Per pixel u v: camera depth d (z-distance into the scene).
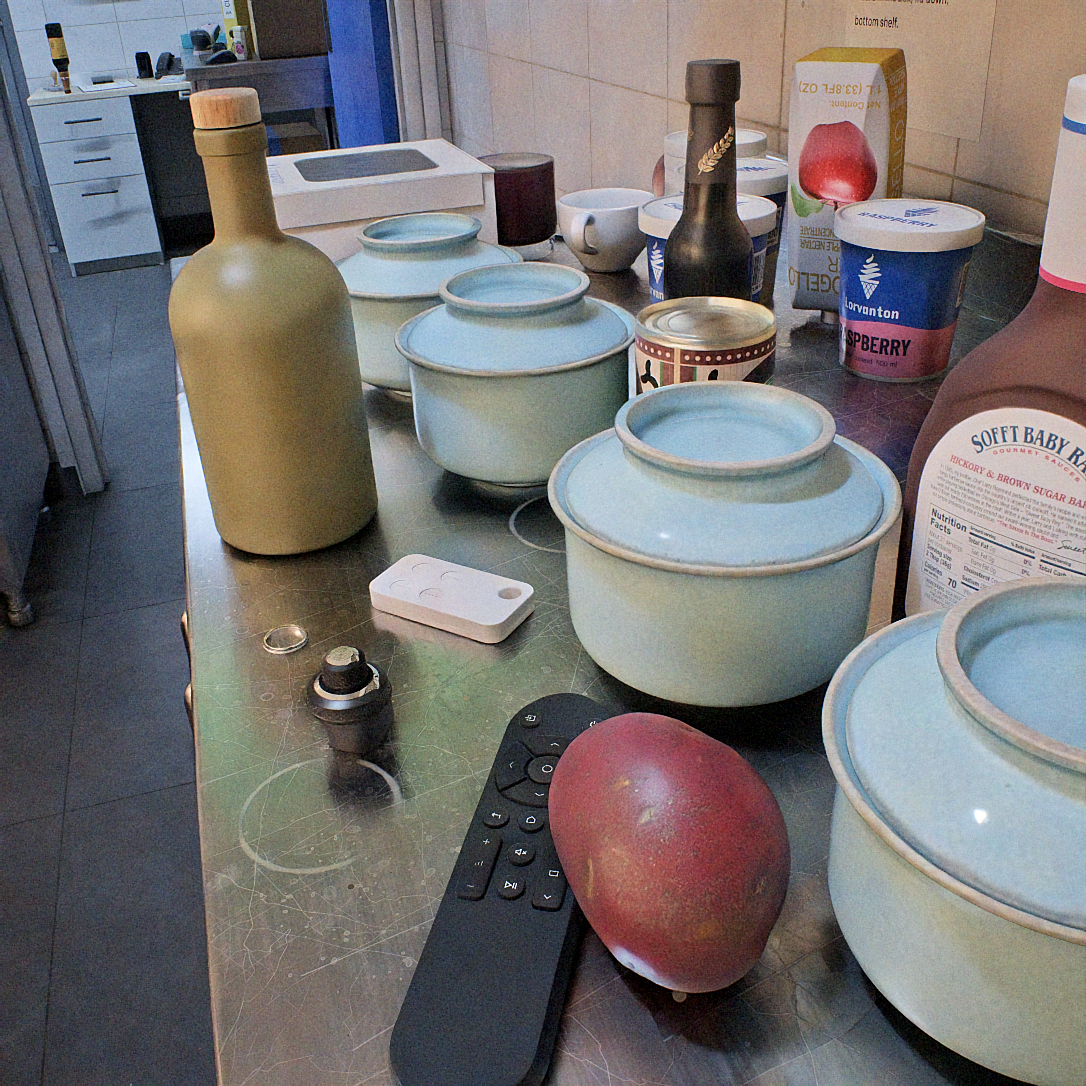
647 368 0.542
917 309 0.696
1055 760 0.240
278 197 0.885
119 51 4.716
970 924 0.249
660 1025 0.307
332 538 0.558
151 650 2.066
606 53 1.548
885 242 0.675
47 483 2.638
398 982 0.325
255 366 0.501
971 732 0.264
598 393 0.573
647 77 1.430
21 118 4.838
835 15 0.997
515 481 0.585
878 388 0.720
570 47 1.683
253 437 0.519
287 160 1.031
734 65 0.596
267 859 0.372
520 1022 0.294
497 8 2.010
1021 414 0.344
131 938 1.453
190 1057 1.288
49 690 1.965
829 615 0.393
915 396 0.705
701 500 0.385
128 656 2.051
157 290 4.332
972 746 0.263
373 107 2.696
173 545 2.432
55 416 2.567
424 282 0.680
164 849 1.599
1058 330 0.329
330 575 0.539
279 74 3.414
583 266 1.018
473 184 0.931
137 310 4.097
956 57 0.851
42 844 1.617
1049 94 0.766
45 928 1.473
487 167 0.940
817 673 0.404
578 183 1.775
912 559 0.405
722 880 0.280
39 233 2.419
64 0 4.554
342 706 0.401
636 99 1.479
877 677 0.303
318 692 0.406
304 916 0.349
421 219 0.750
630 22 1.446
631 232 0.958
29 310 2.435
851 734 0.290
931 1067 0.290
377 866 0.367
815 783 0.392
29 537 2.173
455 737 0.425
